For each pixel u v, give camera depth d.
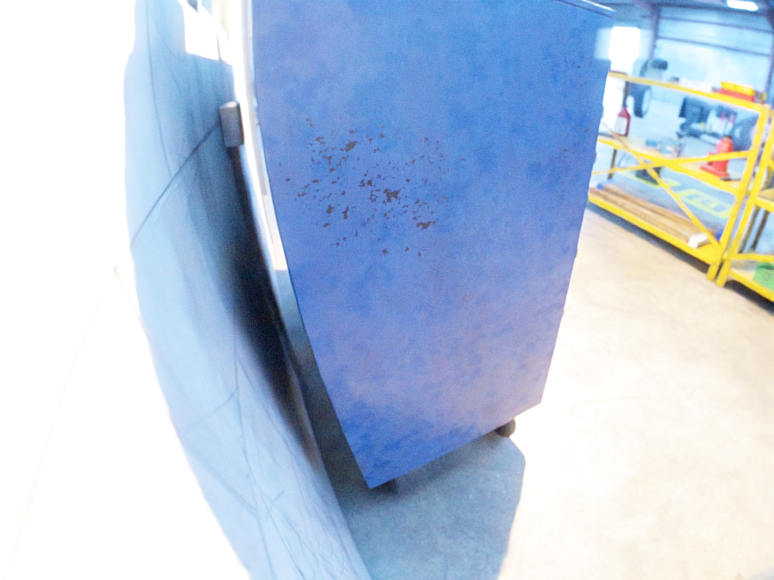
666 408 1.046
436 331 0.527
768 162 1.337
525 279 0.590
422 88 0.342
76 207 0.087
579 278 1.680
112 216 0.121
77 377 0.071
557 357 1.228
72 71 0.078
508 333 0.635
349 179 0.345
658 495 0.790
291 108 0.277
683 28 19.984
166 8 0.198
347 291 0.406
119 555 0.054
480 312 0.564
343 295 0.405
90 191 0.099
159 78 0.200
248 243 0.723
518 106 0.421
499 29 0.353
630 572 0.618
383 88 0.319
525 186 0.493
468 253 0.491
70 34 0.071
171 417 0.138
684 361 1.235
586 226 2.205
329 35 0.263
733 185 1.562
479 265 0.514
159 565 0.070
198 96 0.356
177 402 0.153
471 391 0.658
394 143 0.355
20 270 0.051
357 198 0.361
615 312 1.473
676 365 1.216
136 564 0.059
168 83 0.225
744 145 5.416
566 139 0.494
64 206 0.078
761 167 1.373
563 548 0.676
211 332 0.270
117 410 0.090
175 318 0.190
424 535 0.683
